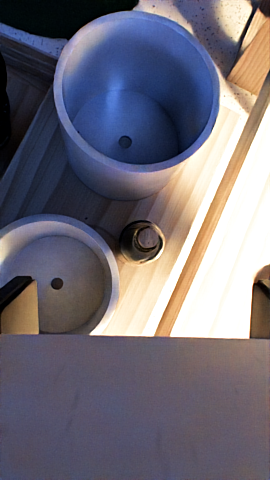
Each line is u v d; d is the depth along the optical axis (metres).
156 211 0.410
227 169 0.562
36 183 0.397
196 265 0.485
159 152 0.408
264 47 1.091
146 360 0.068
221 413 0.052
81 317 0.383
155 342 0.079
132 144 0.405
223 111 0.430
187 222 0.413
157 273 0.404
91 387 0.058
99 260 0.390
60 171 0.401
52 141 0.403
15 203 0.392
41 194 0.396
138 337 0.083
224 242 0.479
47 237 0.386
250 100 1.306
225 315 0.471
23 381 0.060
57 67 0.286
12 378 0.062
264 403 0.055
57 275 0.384
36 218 0.292
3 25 1.222
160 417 0.050
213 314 0.469
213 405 0.054
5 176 0.393
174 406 0.053
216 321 0.469
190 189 0.417
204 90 0.318
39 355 0.071
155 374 0.063
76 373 0.063
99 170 0.306
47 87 1.213
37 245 0.384
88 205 0.401
